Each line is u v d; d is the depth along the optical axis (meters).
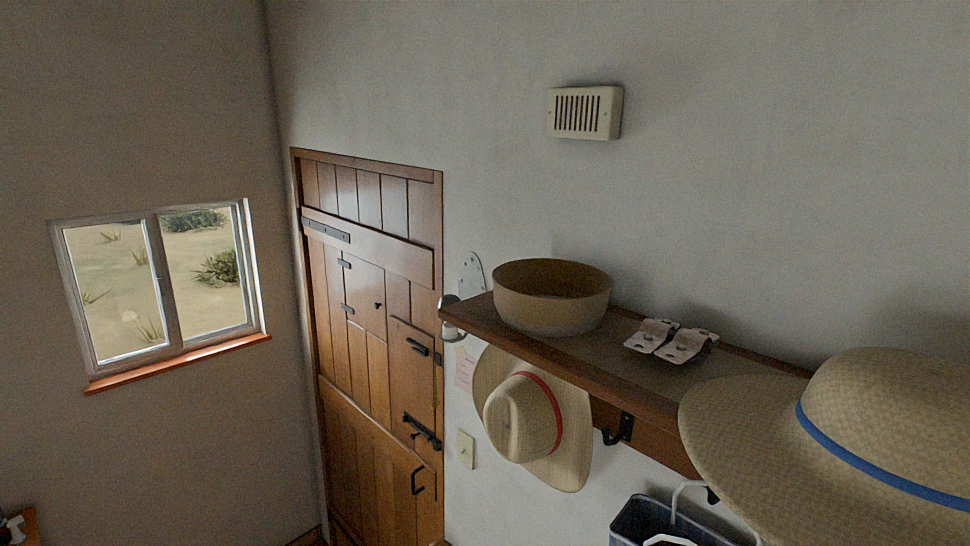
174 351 1.849
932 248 0.577
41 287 1.487
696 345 0.696
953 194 0.554
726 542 0.808
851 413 0.448
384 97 1.320
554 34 0.892
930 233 0.575
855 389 0.451
